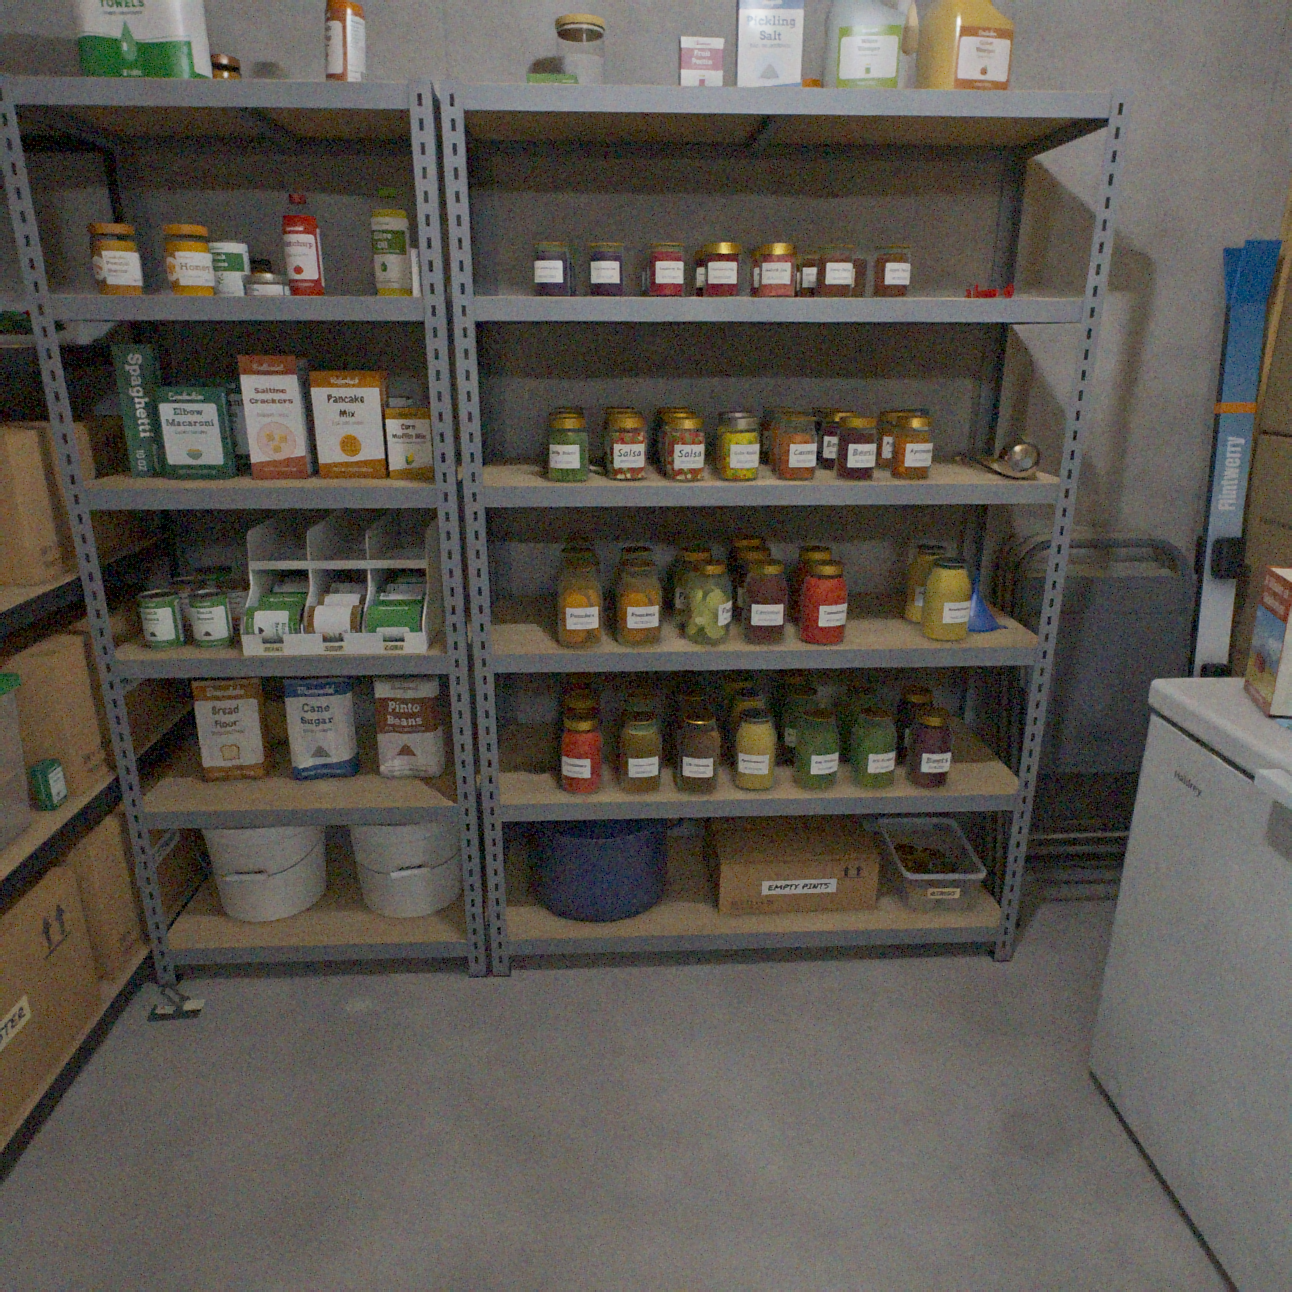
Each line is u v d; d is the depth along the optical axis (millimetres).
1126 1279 1482
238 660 1913
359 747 2324
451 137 1636
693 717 2073
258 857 2150
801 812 2084
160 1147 1720
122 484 1835
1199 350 2274
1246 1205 1409
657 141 2054
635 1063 1921
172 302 1699
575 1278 1482
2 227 2067
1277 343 2222
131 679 2109
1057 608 1961
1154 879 1635
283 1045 1968
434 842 2187
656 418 2262
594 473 1994
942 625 2001
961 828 2655
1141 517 2398
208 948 2121
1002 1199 1619
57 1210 1595
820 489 1862
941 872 2402
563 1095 1839
